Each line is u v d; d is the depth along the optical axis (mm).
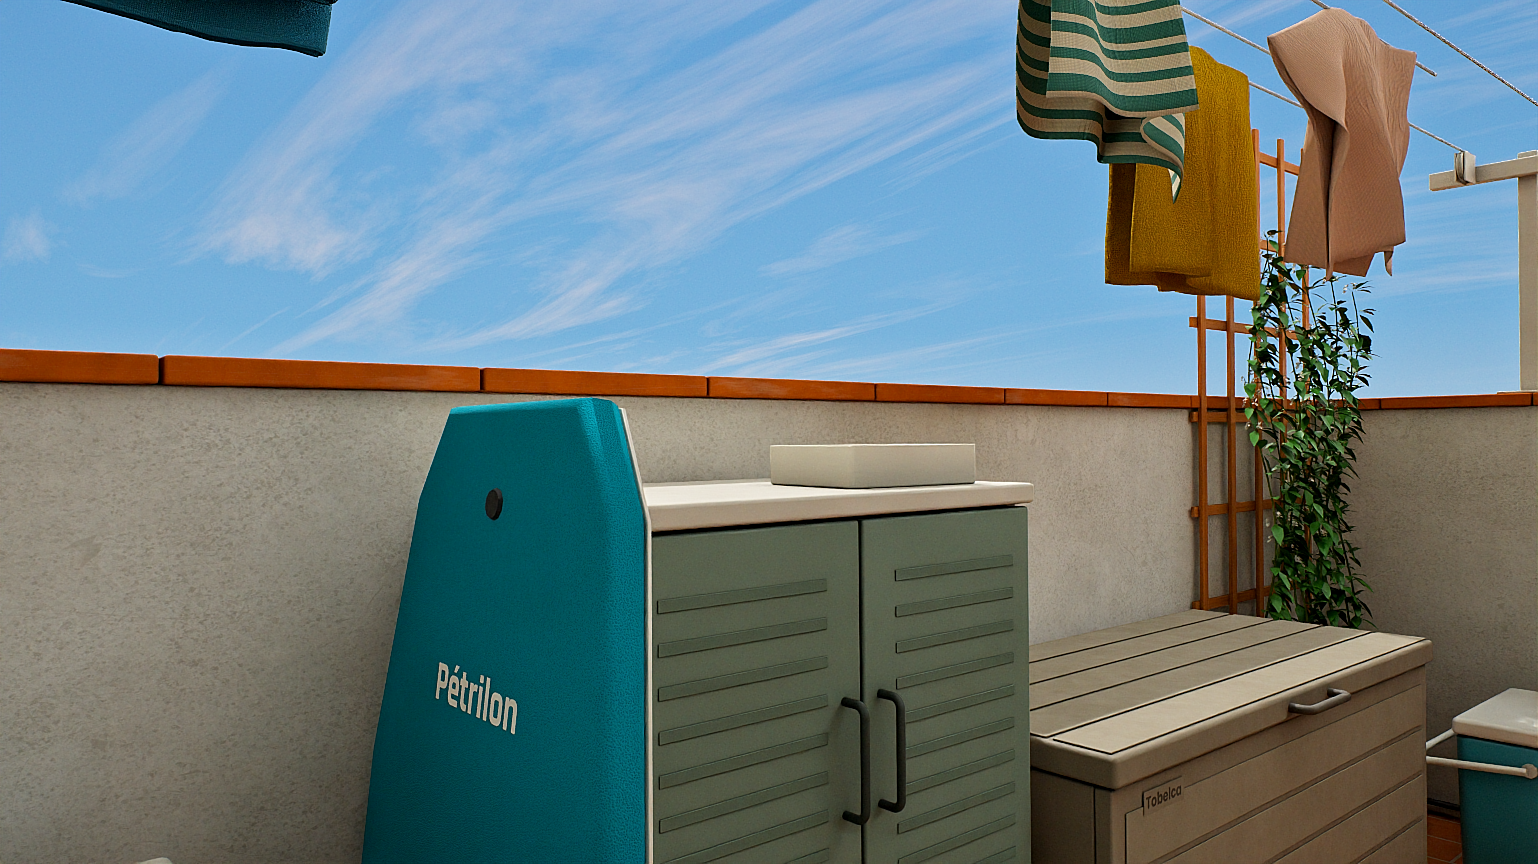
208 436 1100
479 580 1005
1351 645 1919
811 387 1629
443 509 1090
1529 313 2494
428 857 1019
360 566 1201
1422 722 1968
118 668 1046
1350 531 2777
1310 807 1646
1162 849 1357
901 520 1161
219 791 1104
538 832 866
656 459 1465
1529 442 2472
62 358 1001
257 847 1128
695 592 978
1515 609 2496
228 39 790
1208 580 2475
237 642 1117
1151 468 2314
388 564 1221
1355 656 1824
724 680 998
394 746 1114
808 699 1067
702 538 984
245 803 1121
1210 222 1586
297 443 1157
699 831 979
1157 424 2331
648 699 845
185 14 762
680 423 1492
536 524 931
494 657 963
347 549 1191
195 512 1092
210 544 1101
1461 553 2581
